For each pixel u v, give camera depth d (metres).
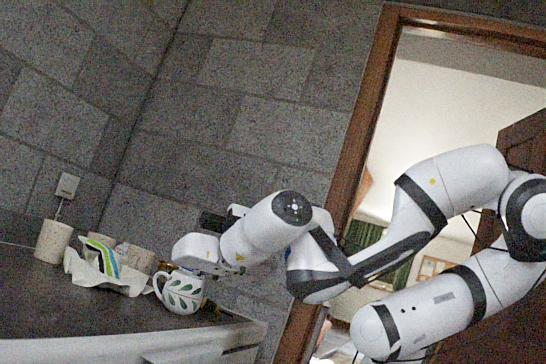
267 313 1.350
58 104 1.340
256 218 0.714
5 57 1.110
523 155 1.803
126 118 1.662
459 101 2.451
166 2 1.686
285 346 1.330
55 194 1.406
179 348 0.791
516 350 1.375
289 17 1.615
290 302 1.337
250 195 1.475
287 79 1.546
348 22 1.527
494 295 0.645
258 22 1.656
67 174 1.434
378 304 0.688
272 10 1.651
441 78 2.267
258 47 1.624
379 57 1.482
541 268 0.624
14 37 1.117
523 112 2.264
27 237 1.337
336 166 1.433
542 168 1.611
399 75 2.414
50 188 1.391
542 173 1.604
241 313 1.377
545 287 1.353
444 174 0.661
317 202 1.391
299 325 1.335
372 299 7.978
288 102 1.521
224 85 1.627
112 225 1.632
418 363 0.750
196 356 0.792
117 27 1.487
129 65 1.599
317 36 1.553
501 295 0.642
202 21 1.752
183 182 1.574
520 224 0.580
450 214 0.677
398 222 0.684
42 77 1.253
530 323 1.363
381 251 0.685
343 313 8.089
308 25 1.578
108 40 1.467
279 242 0.714
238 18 1.694
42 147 1.322
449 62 1.768
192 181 1.562
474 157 0.651
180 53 1.743
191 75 1.691
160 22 1.689
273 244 0.718
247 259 0.763
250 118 1.551
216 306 1.137
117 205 1.649
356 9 1.531
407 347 0.666
